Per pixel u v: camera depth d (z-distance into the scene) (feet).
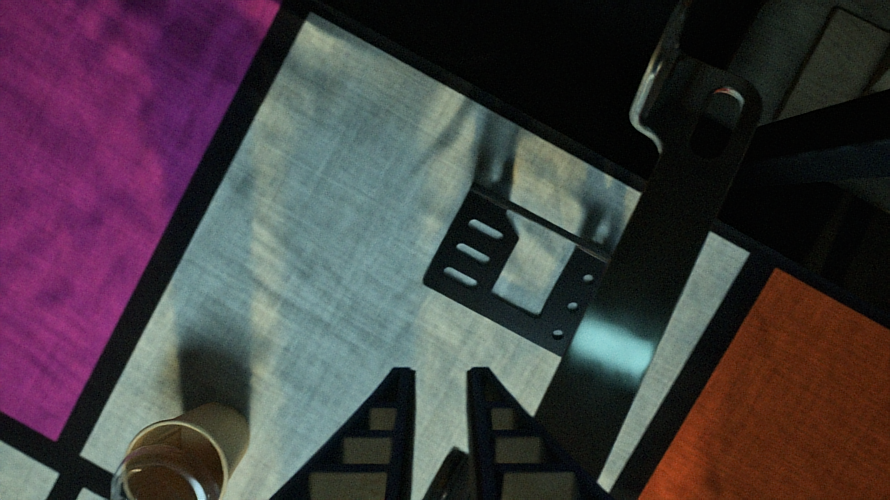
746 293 1.418
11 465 1.513
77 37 1.447
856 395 1.421
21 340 1.494
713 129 3.068
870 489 1.432
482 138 1.422
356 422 0.417
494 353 1.449
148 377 1.486
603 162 1.414
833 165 1.734
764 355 1.424
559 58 3.655
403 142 1.430
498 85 3.678
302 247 1.453
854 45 2.893
